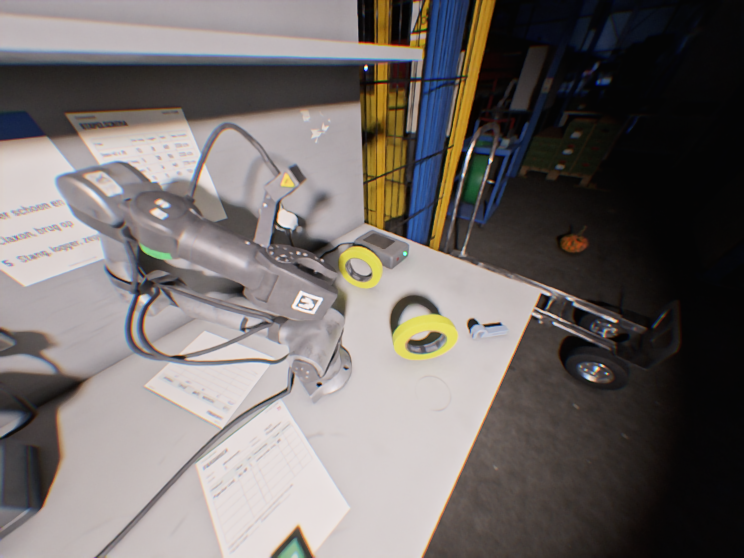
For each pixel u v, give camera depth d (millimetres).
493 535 936
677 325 1111
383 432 389
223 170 502
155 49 242
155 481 350
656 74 6745
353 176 797
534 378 1408
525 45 5897
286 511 321
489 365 472
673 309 1204
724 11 3651
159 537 306
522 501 1008
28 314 382
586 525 949
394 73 4345
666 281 2004
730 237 1930
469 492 1035
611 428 1201
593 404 1289
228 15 407
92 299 433
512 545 915
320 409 419
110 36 219
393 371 469
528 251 2401
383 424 398
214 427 402
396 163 2330
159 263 487
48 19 194
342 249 809
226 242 308
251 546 297
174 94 399
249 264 313
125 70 351
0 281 348
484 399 423
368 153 2080
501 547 912
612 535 926
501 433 1200
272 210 310
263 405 421
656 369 1427
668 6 18059
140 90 370
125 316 482
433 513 315
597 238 2543
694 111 3833
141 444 387
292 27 485
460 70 1262
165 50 247
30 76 298
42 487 349
